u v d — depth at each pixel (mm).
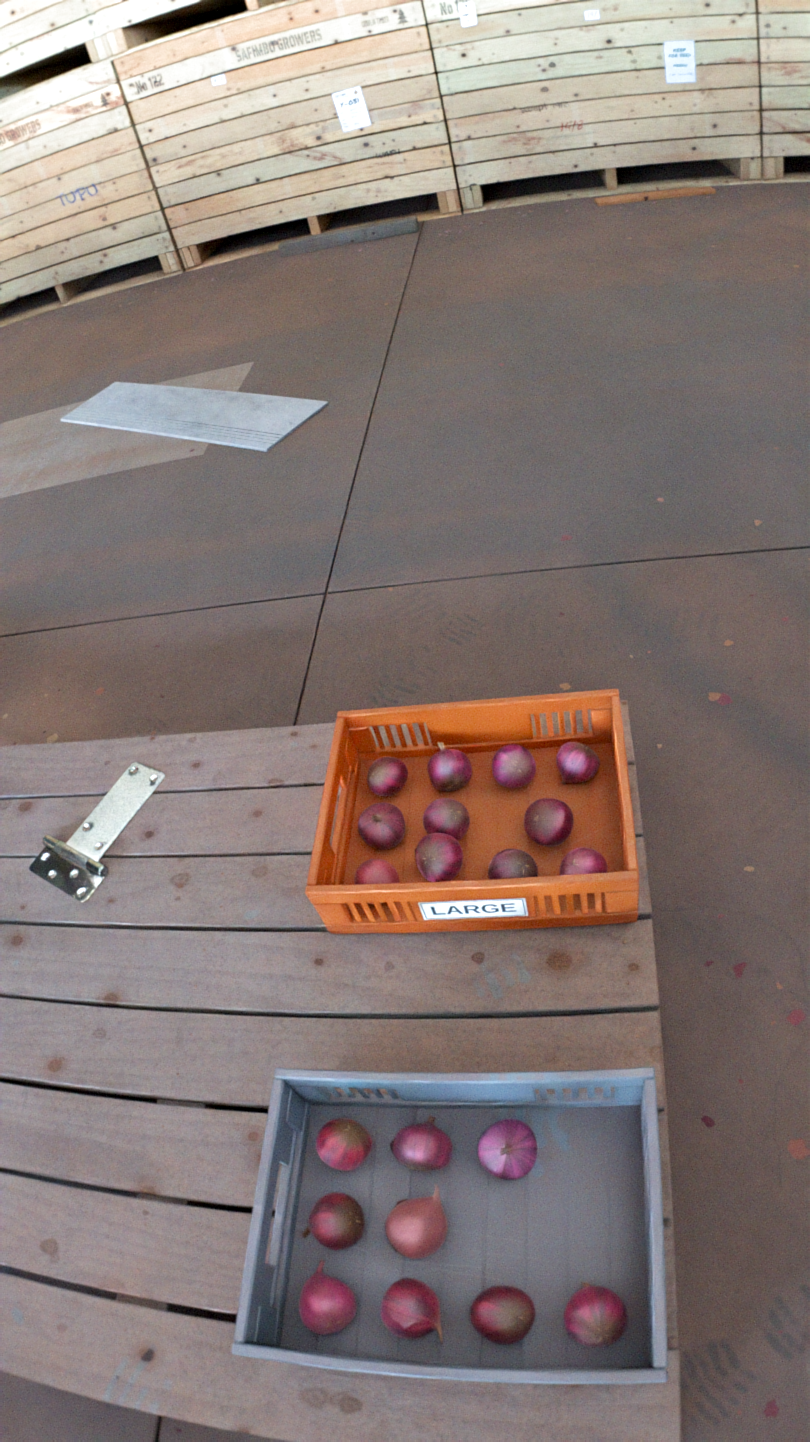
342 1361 607
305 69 3426
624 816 965
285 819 1218
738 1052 978
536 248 3305
